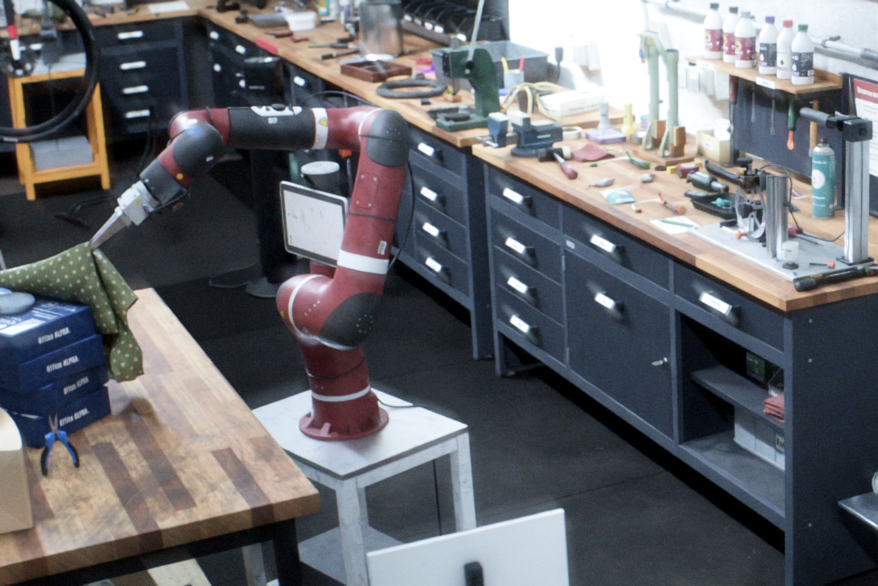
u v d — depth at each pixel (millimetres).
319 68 6934
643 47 5292
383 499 4825
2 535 2706
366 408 3654
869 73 4799
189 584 3820
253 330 6215
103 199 7694
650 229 4587
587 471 5055
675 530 4683
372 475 3494
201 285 6727
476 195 5773
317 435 3596
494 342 5776
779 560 4521
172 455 3060
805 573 4317
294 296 3439
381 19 7060
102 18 8452
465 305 5960
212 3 8902
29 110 8340
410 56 7195
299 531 4604
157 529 2760
